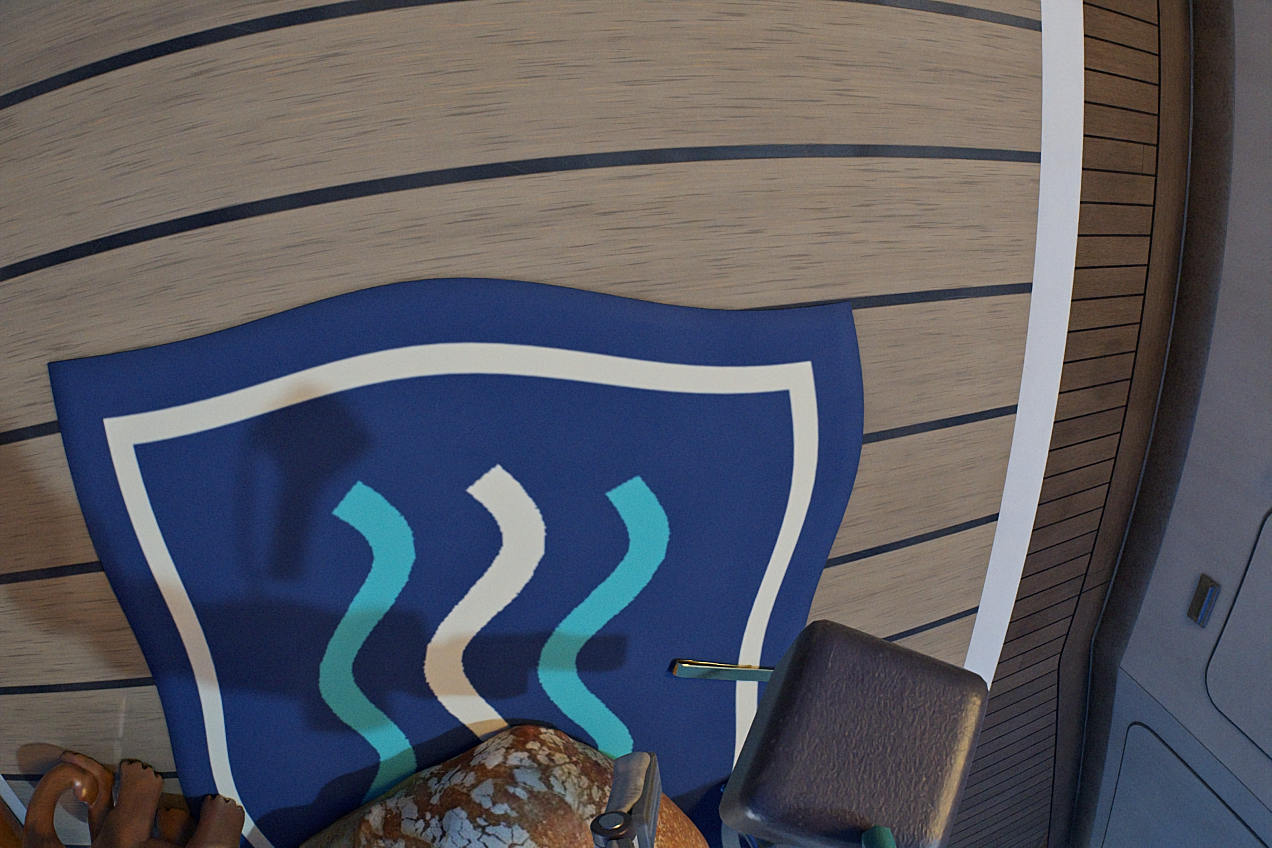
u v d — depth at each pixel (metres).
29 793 0.231
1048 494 1.211
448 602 0.253
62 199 0.166
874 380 0.269
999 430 0.298
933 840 0.067
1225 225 0.982
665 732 0.308
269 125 0.180
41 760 0.228
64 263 0.173
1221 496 1.080
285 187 0.188
